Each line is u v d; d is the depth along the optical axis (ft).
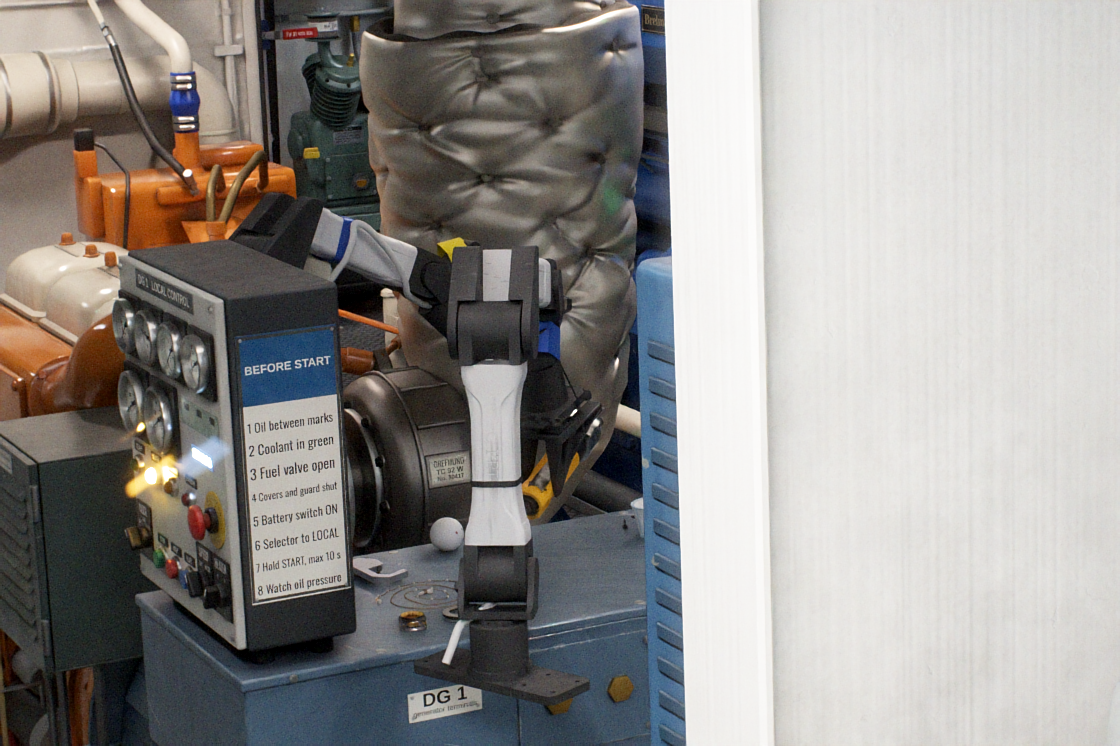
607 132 12.797
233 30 19.129
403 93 12.657
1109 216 4.581
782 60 4.237
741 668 4.422
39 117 18.033
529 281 9.372
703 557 4.490
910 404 4.465
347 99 29.273
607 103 12.740
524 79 12.507
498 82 12.519
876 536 4.482
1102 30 4.504
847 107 4.306
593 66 12.638
